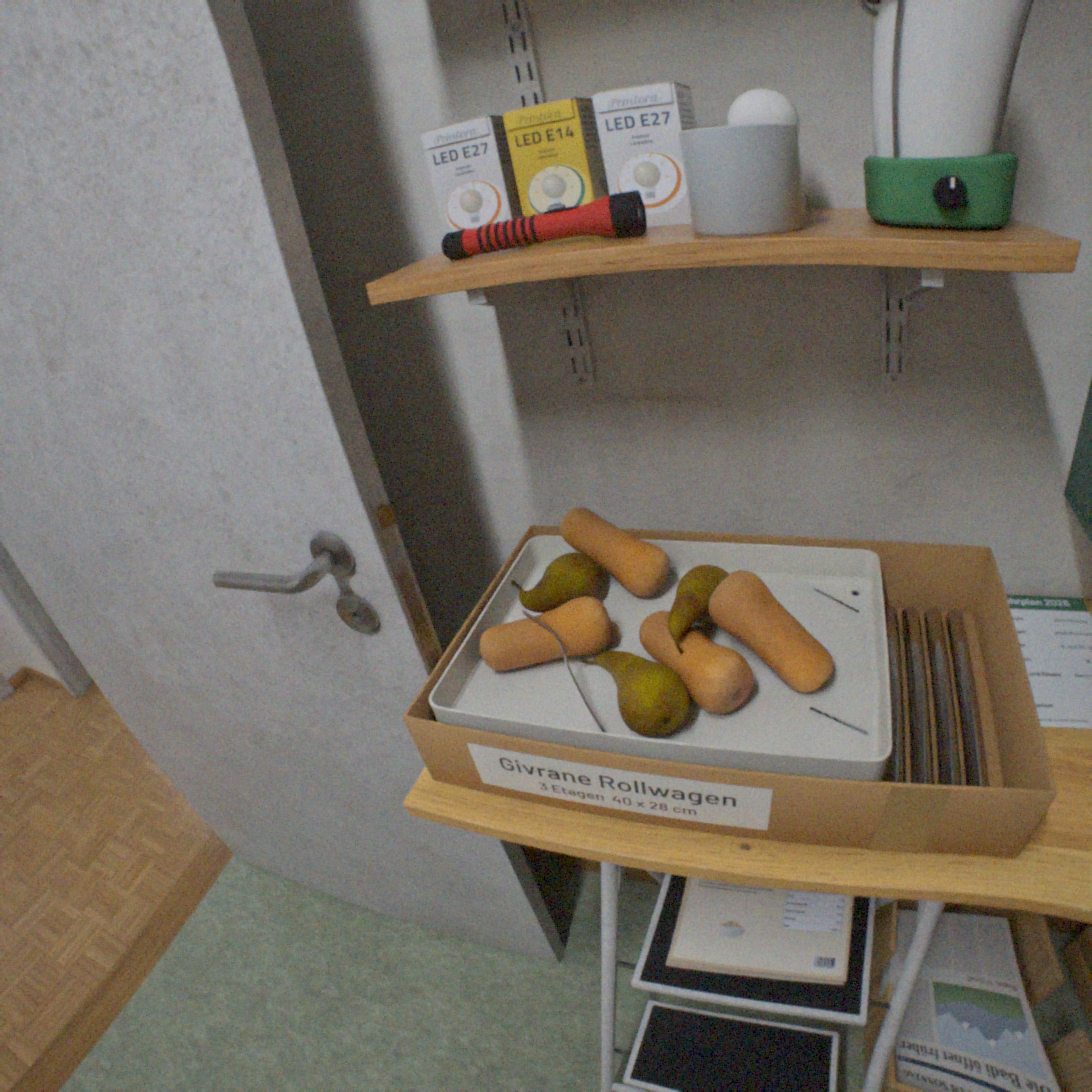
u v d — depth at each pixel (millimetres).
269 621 757
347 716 825
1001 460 584
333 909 1374
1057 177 423
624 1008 1084
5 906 1440
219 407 578
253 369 538
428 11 515
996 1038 811
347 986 1196
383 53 554
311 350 511
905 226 383
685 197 464
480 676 658
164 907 1399
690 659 556
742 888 808
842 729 512
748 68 465
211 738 1054
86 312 562
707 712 563
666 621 605
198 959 1267
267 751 990
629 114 438
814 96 460
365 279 731
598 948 1211
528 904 1024
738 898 797
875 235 354
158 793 1754
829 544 671
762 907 776
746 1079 761
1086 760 460
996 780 470
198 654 880
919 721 526
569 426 759
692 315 631
